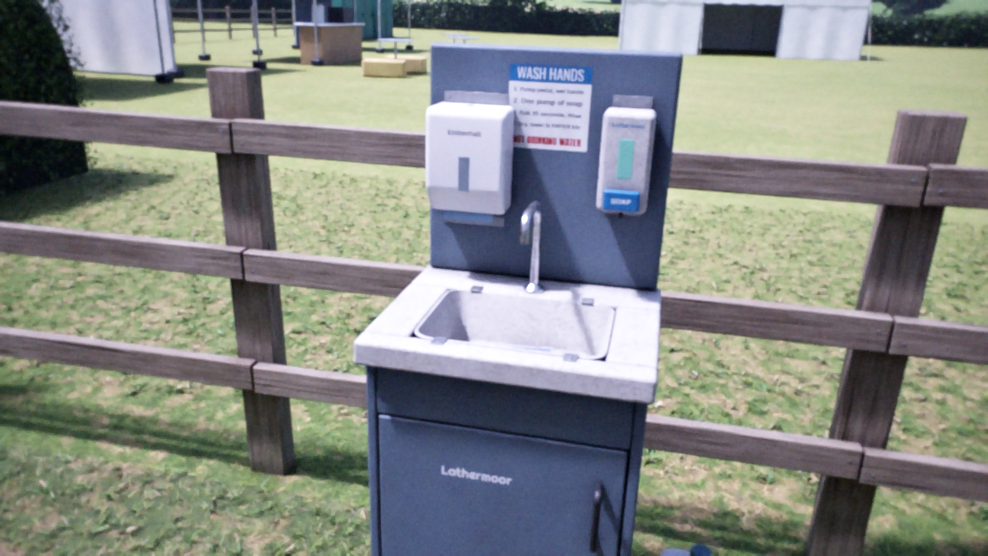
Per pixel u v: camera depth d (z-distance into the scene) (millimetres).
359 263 2048
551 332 1578
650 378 1239
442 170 1545
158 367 2317
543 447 1356
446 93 1585
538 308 1576
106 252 2220
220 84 1997
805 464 1935
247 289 2193
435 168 1547
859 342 1802
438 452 1412
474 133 1504
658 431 2000
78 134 2109
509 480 1396
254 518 2198
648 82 1488
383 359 1340
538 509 1402
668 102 1492
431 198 1587
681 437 1990
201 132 2020
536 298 1573
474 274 1699
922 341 1768
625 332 1414
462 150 1522
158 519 2182
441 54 1563
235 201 2105
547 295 1587
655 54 1469
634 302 1563
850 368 1869
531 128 1570
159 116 2035
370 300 3816
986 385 3121
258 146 1995
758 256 4701
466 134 1509
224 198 2110
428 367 1324
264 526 2145
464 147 1519
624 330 1423
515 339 1597
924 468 1867
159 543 2087
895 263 1759
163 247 2169
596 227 1608
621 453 1324
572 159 1572
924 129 1654
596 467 1344
